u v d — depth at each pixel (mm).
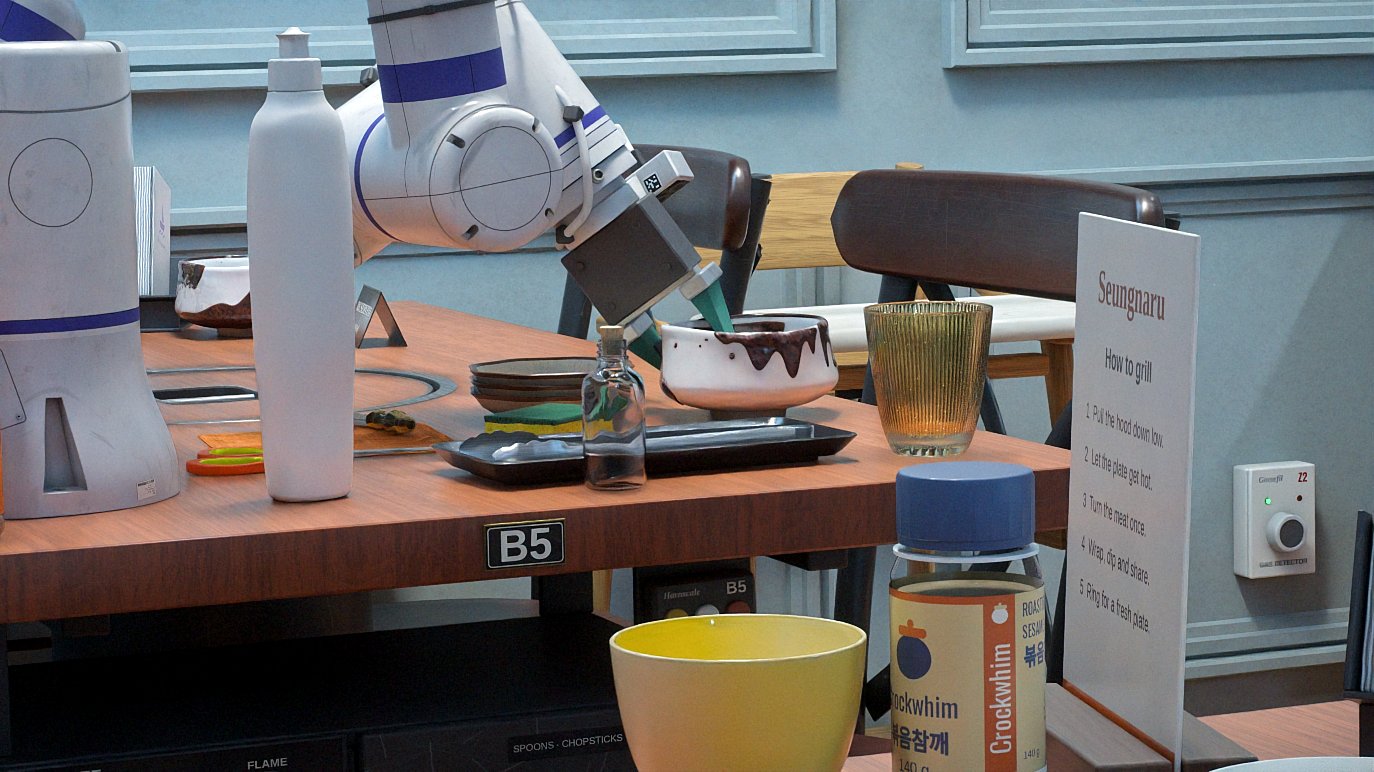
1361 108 4093
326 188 2114
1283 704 4128
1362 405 4132
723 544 2127
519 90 2496
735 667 1231
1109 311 1345
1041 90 3925
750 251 3084
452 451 2221
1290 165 4030
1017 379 3947
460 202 2314
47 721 2154
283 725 2127
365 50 3597
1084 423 1378
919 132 3870
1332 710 1457
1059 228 2556
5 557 1955
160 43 3519
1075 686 1388
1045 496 2212
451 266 3670
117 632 2650
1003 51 3871
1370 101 4097
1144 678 1299
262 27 3566
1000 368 3416
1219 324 4045
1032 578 1282
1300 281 4082
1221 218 4032
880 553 3900
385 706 2178
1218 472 4063
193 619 2635
